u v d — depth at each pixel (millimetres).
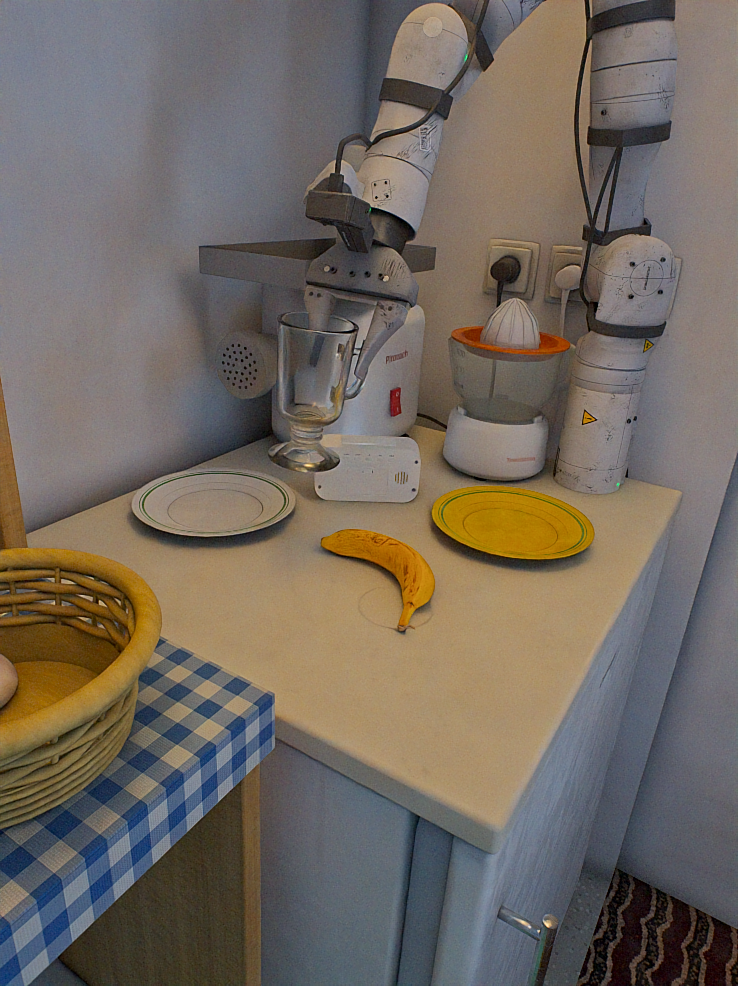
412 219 674
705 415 994
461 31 654
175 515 813
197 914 548
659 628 1133
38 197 700
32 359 741
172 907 568
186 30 796
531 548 790
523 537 814
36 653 442
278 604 668
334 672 581
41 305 733
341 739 513
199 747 392
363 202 612
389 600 685
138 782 368
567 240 1017
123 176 776
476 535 811
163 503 833
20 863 322
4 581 425
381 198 659
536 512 872
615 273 835
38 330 738
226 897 515
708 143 889
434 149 680
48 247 723
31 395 751
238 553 751
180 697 428
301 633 628
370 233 658
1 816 326
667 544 1000
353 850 547
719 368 965
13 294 705
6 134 658
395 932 557
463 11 695
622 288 840
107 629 420
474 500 884
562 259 1016
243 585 694
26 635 439
